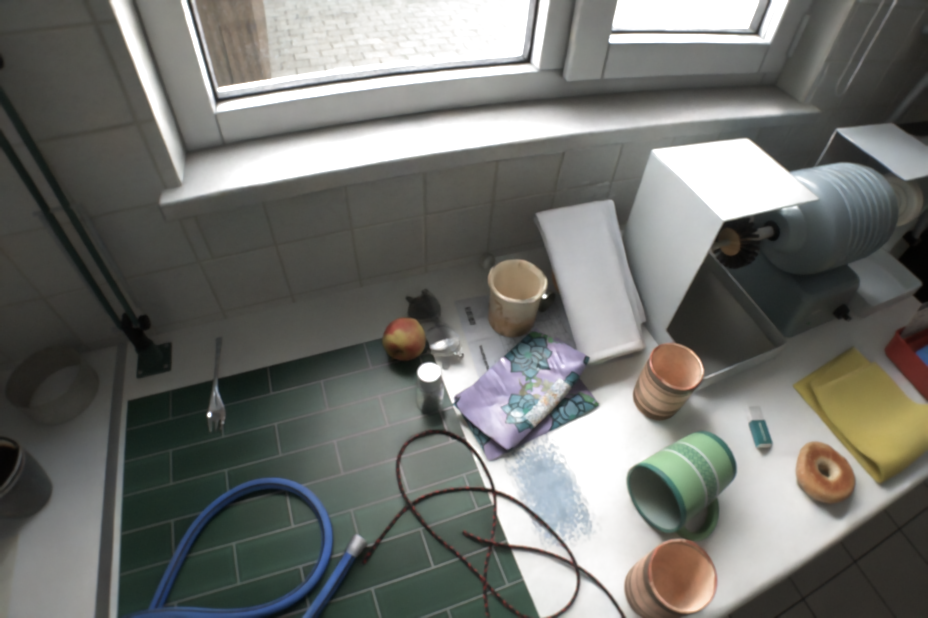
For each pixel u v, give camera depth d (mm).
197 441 585
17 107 409
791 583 1312
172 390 629
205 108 559
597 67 713
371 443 613
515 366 689
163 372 644
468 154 643
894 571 1341
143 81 451
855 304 838
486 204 764
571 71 702
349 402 649
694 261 636
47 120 428
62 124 437
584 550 545
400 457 602
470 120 686
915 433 639
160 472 551
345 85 632
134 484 536
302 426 618
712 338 757
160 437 581
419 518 550
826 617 1248
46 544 477
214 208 551
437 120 680
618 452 634
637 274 767
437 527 550
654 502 583
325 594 475
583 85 755
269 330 715
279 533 524
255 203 571
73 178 479
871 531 1427
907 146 791
